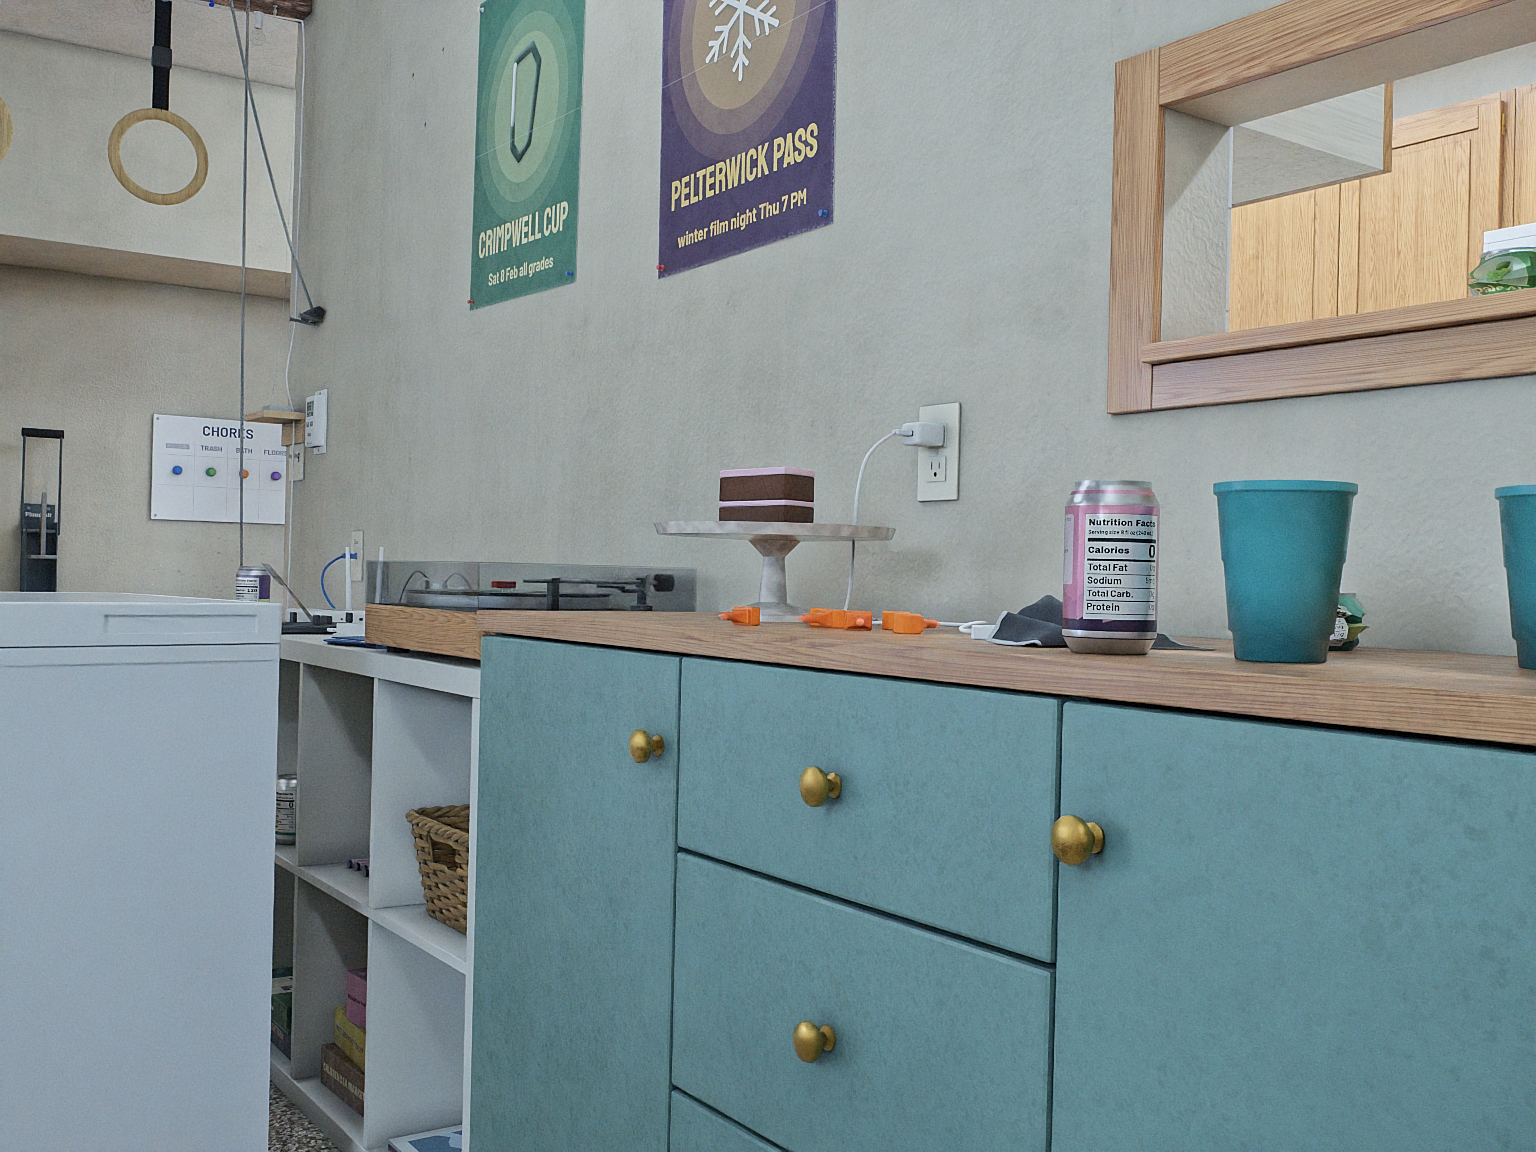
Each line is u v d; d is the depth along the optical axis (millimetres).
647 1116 1395
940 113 1768
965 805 1044
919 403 1789
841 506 1911
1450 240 3752
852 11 1913
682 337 2244
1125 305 1509
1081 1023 950
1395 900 772
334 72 3616
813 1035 1145
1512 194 3640
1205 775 874
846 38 1923
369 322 3374
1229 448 1414
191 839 1917
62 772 1802
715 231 2171
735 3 2139
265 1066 1994
